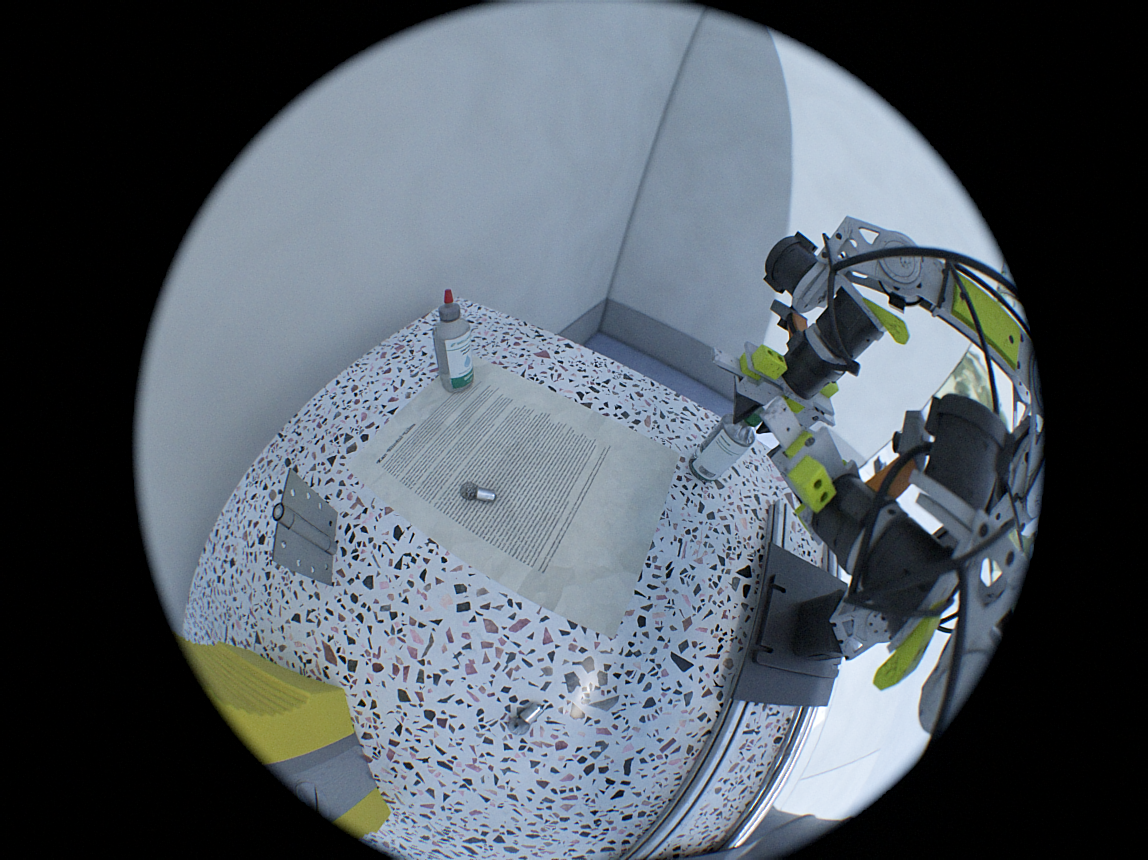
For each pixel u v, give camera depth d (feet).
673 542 1.179
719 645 0.925
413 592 0.829
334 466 0.996
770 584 0.996
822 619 0.744
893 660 0.173
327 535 0.779
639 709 0.736
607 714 0.712
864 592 0.291
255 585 0.519
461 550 0.973
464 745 0.528
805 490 0.462
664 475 1.377
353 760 0.248
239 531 0.593
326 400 1.174
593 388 1.629
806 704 0.641
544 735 0.625
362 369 1.358
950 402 0.184
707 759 0.547
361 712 0.461
